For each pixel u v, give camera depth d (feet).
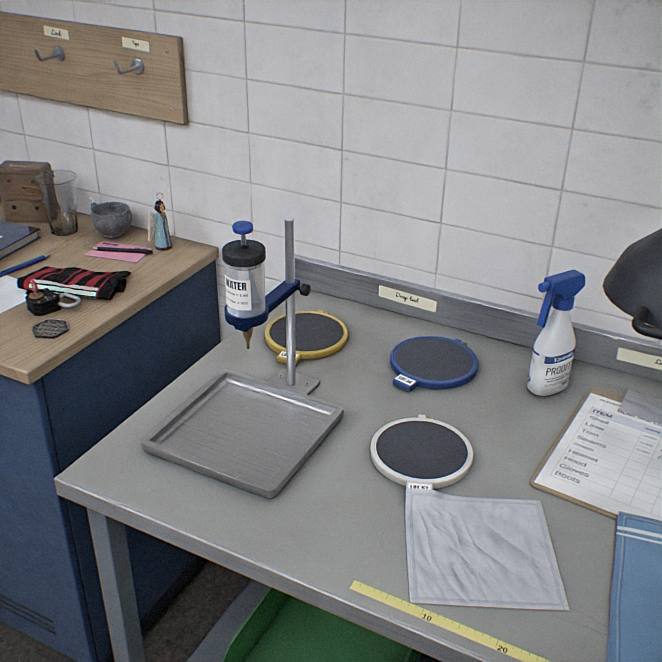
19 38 6.146
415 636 3.415
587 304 5.059
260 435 4.466
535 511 4.006
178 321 6.056
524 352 5.254
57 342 5.029
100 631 6.176
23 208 6.507
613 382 4.977
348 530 3.882
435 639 3.372
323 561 3.714
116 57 5.803
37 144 6.664
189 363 6.337
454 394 4.845
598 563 3.731
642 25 4.219
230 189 5.949
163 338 5.938
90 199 6.398
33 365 4.809
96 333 5.204
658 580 3.641
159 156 6.119
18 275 5.779
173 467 4.250
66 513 5.459
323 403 4.638
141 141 6.134
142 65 5.719
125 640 4.827
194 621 7.017
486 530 3.889
